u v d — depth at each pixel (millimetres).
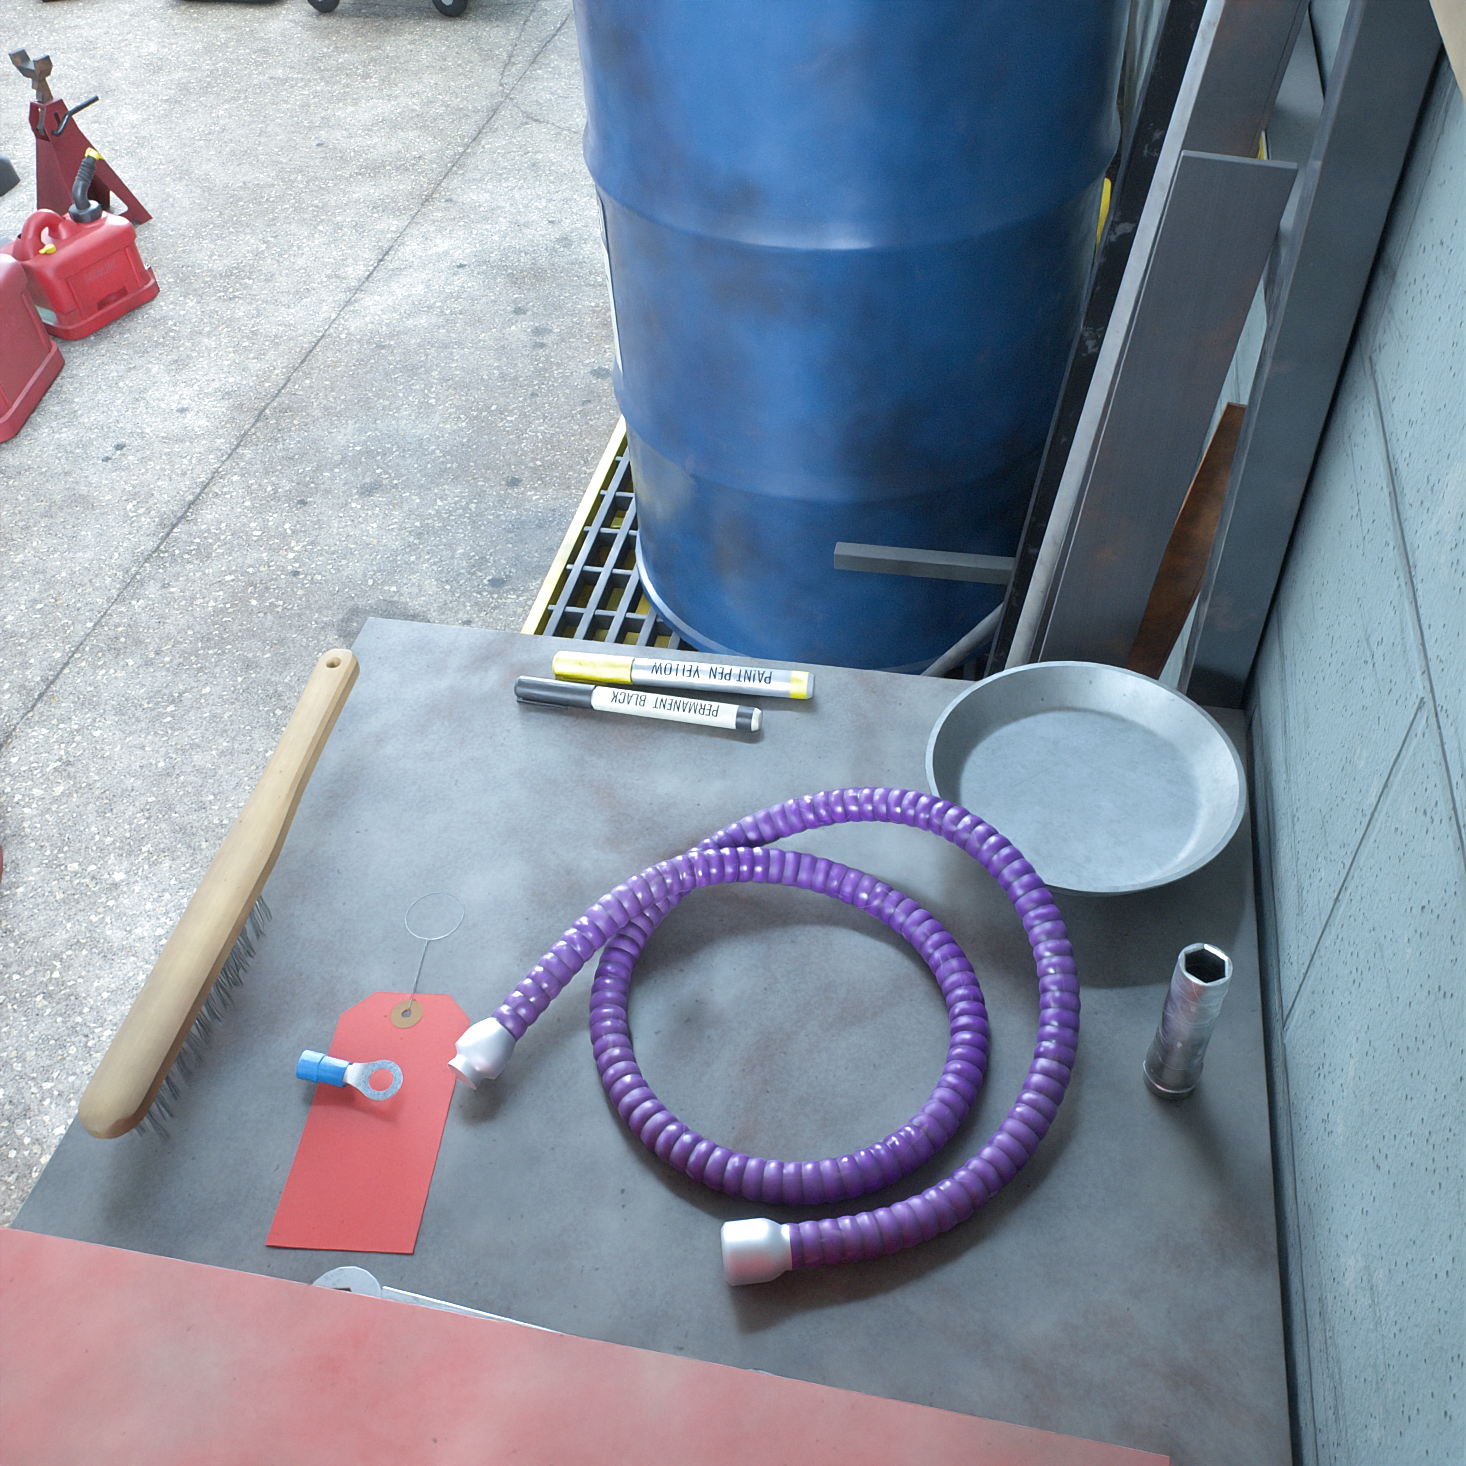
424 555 2163
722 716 745
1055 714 727
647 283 1460
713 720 747
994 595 1708
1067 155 1347
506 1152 587
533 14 3767
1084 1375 514
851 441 1477
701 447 1552
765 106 1243
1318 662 605
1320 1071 526
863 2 1169
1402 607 488
